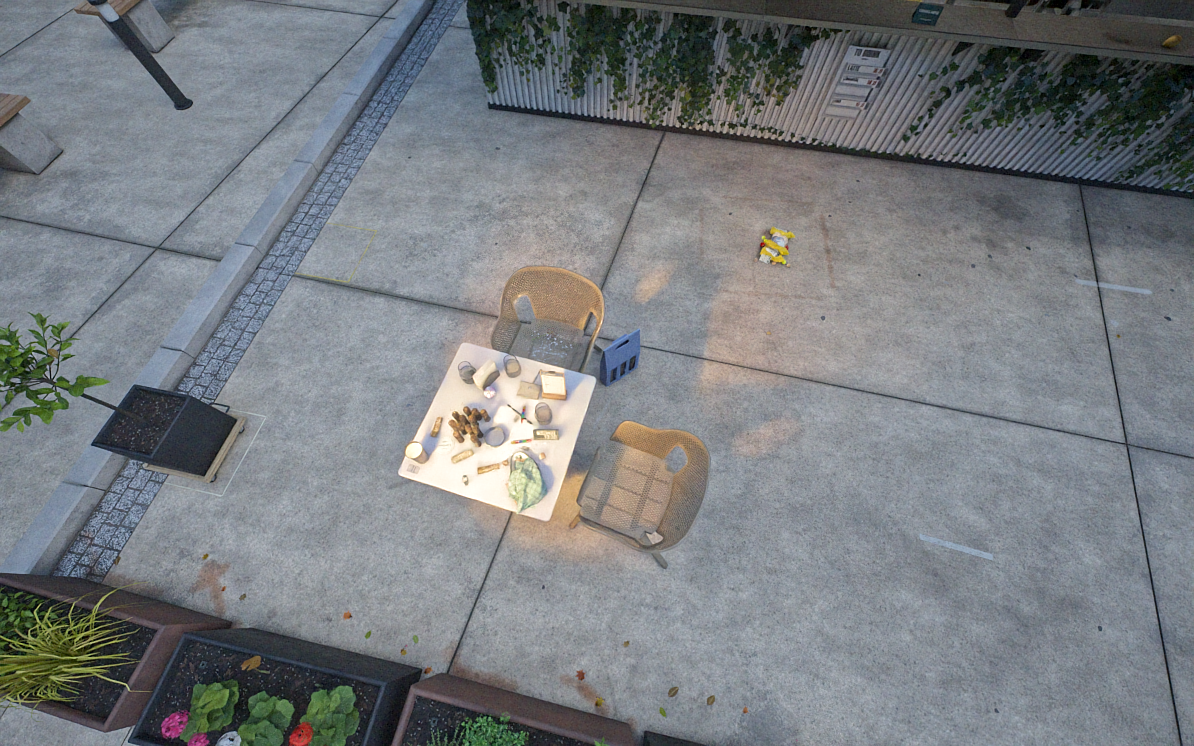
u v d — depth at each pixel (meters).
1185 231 3.672
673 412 3.031
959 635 2.451
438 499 2.796
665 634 2.467
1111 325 3.292
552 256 3.625
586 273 3.547
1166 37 2.953
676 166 4.061
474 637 2.469
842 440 2.934
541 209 3.849
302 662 2.031
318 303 3.448
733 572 2.598
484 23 3.682
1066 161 3.774
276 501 2.800
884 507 2.748
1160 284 3.446
